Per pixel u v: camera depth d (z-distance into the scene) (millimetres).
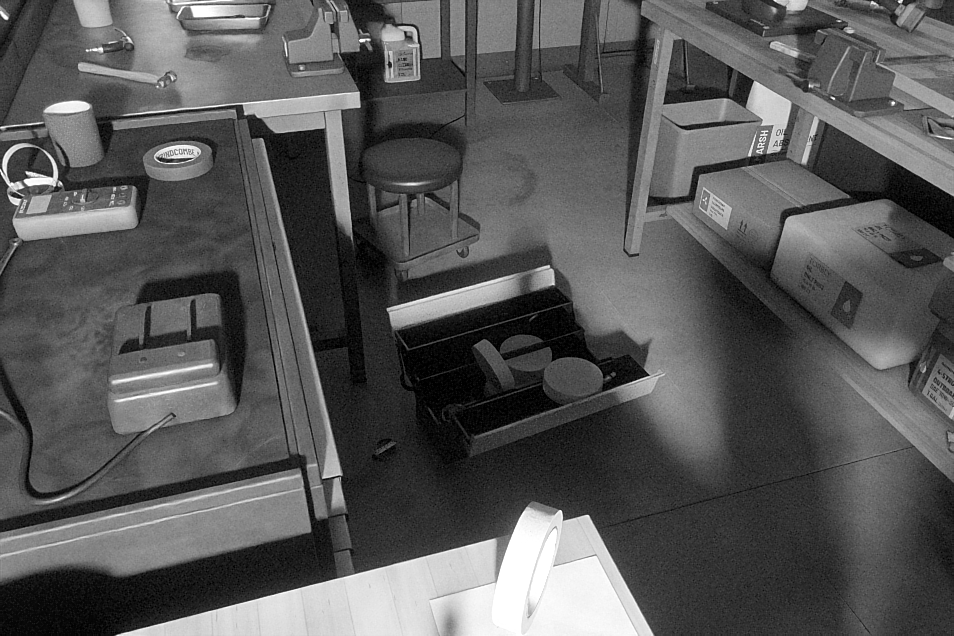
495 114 4002
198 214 1262
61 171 1380
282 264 1217
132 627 851
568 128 3868
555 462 2063
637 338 2501
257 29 2120
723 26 2203
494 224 3083
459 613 702
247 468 823
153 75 1761
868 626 1689
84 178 1360
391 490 1978
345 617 698
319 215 3122
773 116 3085
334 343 2201
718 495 1979
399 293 2687
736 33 2151
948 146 1546
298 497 813
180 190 1328
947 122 1640
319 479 844
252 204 1300
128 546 779
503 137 3768
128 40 1952
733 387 2315
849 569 1806
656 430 2165
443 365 2209
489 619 697
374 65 4002
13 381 929
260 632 685
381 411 2211
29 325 1018
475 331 2172
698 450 2105
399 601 712
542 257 2889
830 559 1827
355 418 2186
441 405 2210
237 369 952
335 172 1897
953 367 1863
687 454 2093
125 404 834
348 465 2044
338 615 700
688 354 2438
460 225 2891
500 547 761
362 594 717
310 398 969
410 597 715
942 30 2201
